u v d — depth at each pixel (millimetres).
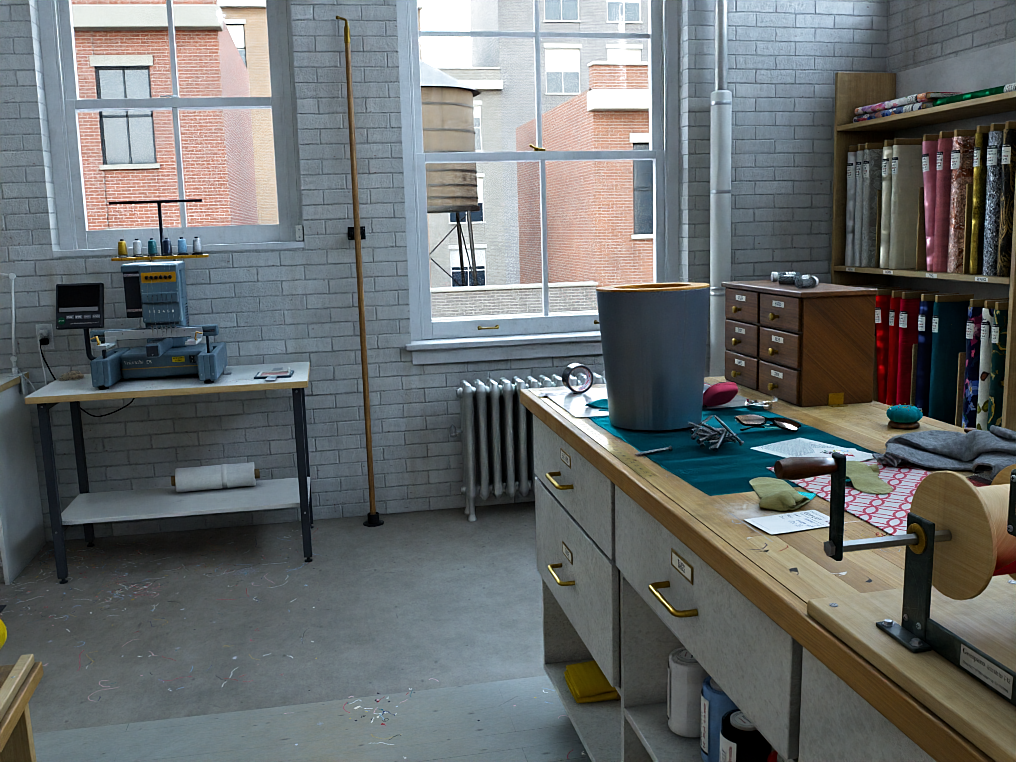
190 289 4168
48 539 4218
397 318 4371
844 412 2136
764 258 4682
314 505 4435
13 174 3948
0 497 3653
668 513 1464
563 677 2571
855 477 1538
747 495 1515
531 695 2715
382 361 4389
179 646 3099
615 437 1956
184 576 3742
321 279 4274
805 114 4604
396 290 4349
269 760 2408
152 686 2823
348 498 4462
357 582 3635
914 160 4135
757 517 1401
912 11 4404
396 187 4274
